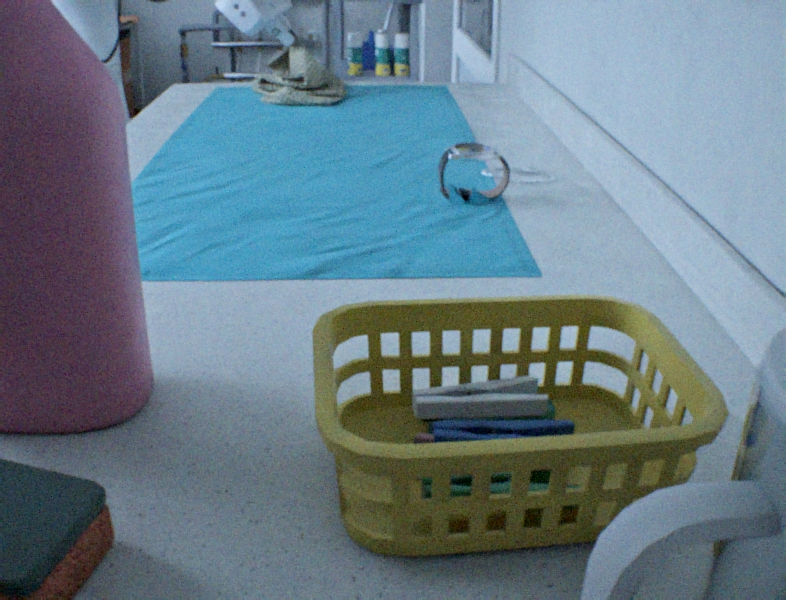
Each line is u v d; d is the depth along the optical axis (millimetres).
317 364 375
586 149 904
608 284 620
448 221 743
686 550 349
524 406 423
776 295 481
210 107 1203
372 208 775
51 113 362
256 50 4558
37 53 359
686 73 641
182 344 529
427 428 438
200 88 1353
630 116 793
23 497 331
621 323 437
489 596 328
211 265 647
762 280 503
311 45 4468
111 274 408
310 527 369
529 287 614
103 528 340
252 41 4456
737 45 541
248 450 423
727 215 573
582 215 766
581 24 962
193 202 792
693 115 631
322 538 362
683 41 643
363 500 335
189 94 1305
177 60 4570
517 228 728
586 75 950
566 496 336
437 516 335
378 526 365
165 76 4607
